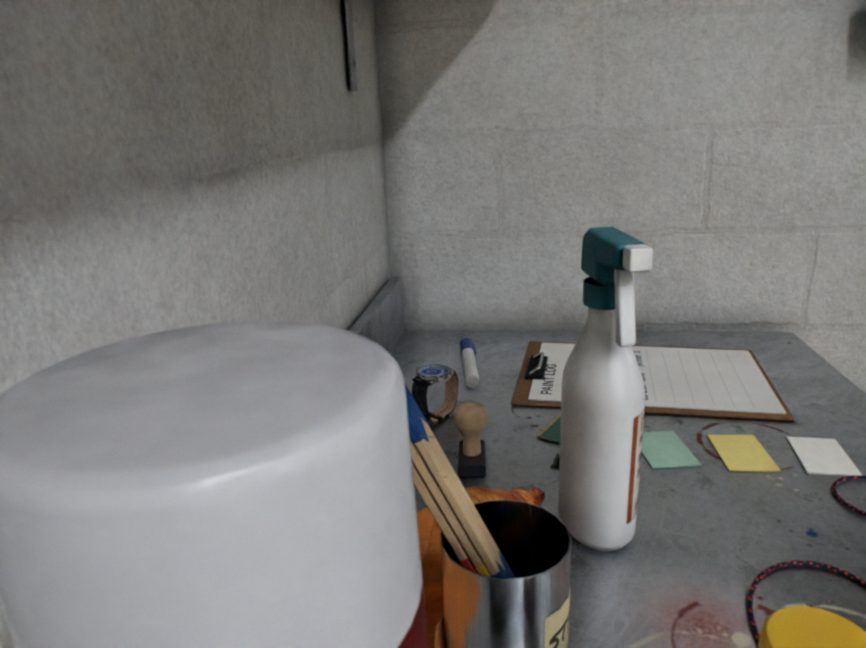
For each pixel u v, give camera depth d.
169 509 0.083
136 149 0.350
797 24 0.853
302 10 0.612
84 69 0.306
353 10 0.796
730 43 0.871
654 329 1.010
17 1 0.263
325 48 0.685
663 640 0.414
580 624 0.431
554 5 0.883
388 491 0.107
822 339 0.982
